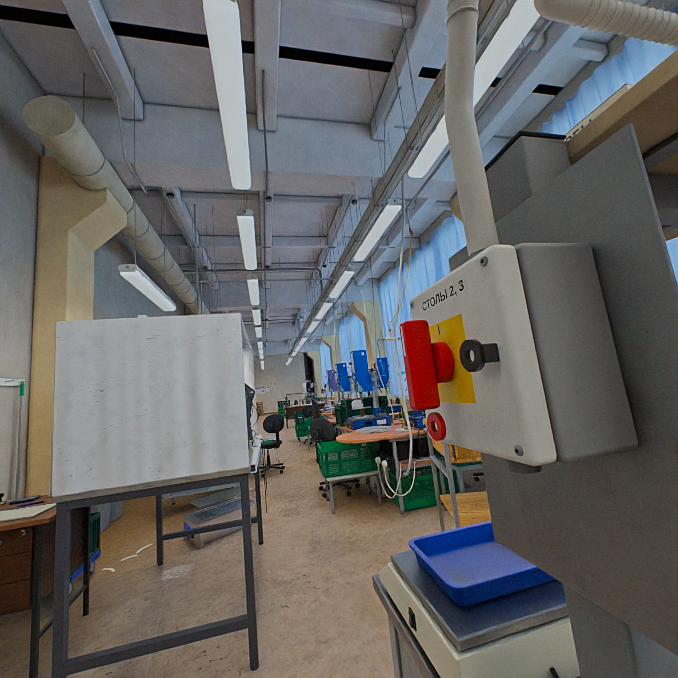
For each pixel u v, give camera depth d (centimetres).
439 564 62.9
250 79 351.5
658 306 18.5
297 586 206.5
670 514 18.6
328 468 329.6
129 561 264.4
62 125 265.5
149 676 149.3
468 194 27.2
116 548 291.9
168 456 152.4
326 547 253.4
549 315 19.8
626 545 21.0
